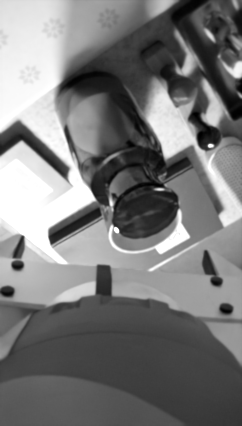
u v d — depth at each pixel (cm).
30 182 60.2
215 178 72.2
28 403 10.7
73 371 11.9
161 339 13.7
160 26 52.8
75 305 17.0
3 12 45.4
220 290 23.0
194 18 52.9
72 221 69.4
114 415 9.8
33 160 58.1
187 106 58.9
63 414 10.0
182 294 22.4
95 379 11.4
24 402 10.9
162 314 15.5
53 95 54.8
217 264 28.5
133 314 15.0
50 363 12.5
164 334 14.1
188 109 59.3
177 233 75.0
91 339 13.4
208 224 75.9
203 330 15.8
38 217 66.9
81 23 48.6
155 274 24.0
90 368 11.9
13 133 56.6
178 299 22.0
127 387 11.1
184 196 69.9
